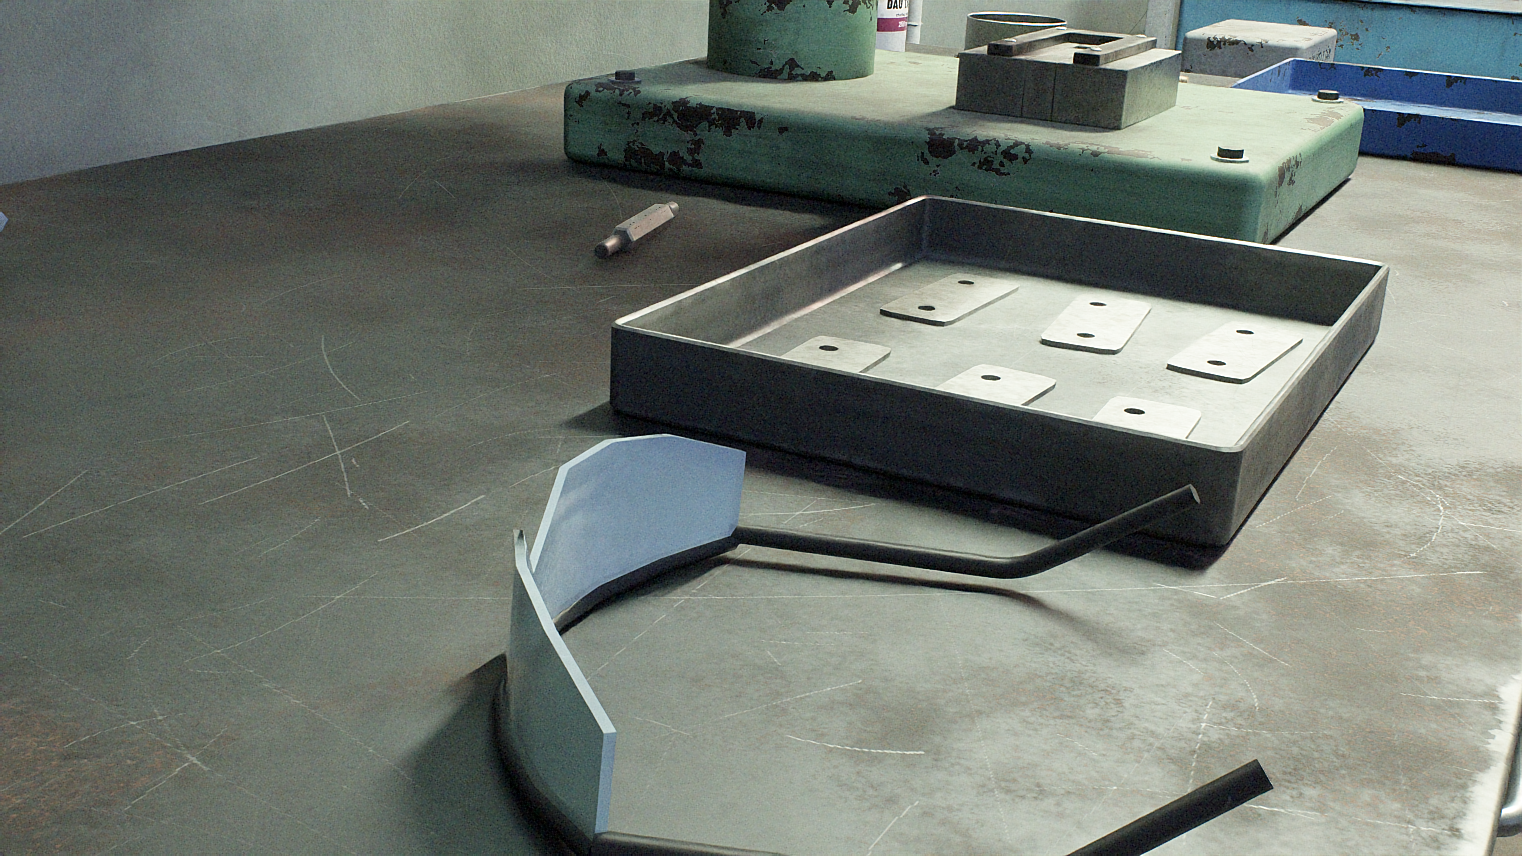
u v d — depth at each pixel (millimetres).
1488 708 385
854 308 665
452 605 409
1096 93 853
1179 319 673
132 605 401
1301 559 461
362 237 753
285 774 334
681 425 534
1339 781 351
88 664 373
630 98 907
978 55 876
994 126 845
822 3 953
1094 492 473
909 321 652
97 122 941
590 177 903
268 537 442
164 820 317
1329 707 381
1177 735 366
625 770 342
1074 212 807
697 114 889
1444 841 332
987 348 622
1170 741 363
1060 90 861
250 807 323
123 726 349
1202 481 458
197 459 491
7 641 381
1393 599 439
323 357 587
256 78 1041
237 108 1032
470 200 835
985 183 825
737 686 377
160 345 591
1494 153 1054
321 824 319
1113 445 467
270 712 357
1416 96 1287
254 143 947
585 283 697
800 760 349
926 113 874
